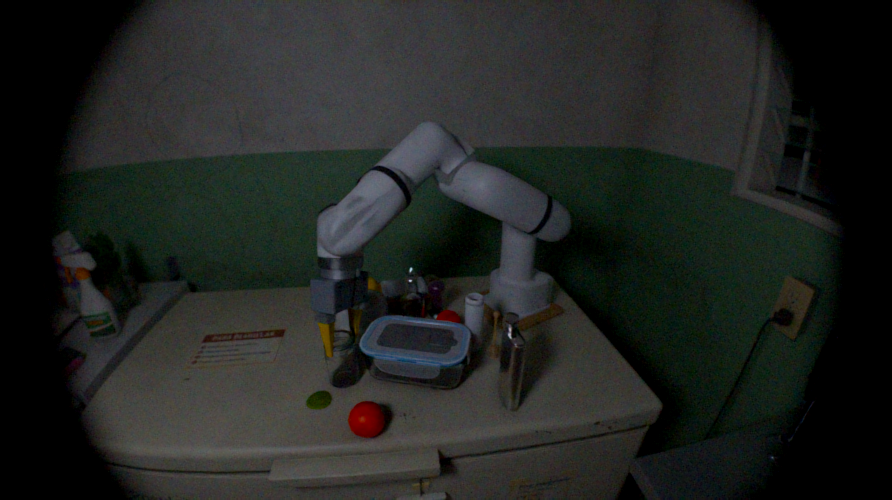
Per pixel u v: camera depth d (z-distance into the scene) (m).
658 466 0.479
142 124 0.908
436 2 0.902
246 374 0.664
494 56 0.977
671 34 0.926
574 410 0.590
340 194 1.074
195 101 0.911
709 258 0.878
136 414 0.547
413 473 0.515
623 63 1.026
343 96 0.967
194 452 0.498
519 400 0.614
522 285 0.825
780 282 0.675
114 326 0.758
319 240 0.532
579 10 0.951
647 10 0.969
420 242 1.172
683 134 0.936
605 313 1.399
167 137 0.934
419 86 0.984
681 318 0.988
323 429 0.553
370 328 0.678
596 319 1.407
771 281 0.698
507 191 0.581
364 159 1.043
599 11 0.958
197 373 0.658
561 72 1.017
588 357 0.717
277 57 0.902
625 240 1.248
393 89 0.978
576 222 1.221
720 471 0.457
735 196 0.789
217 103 0.923
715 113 0.817
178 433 0.523
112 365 0.697
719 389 0.844
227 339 0.764
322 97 0.960
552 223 0.661
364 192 0.524
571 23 0.964
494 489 0.623
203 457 0.500
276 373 0.671
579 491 0.671
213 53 0.871
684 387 0.974
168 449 0.495
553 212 0.654
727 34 0.737
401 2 0.891
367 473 0.504
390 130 1.020
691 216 0.933
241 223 1.066
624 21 0.976
